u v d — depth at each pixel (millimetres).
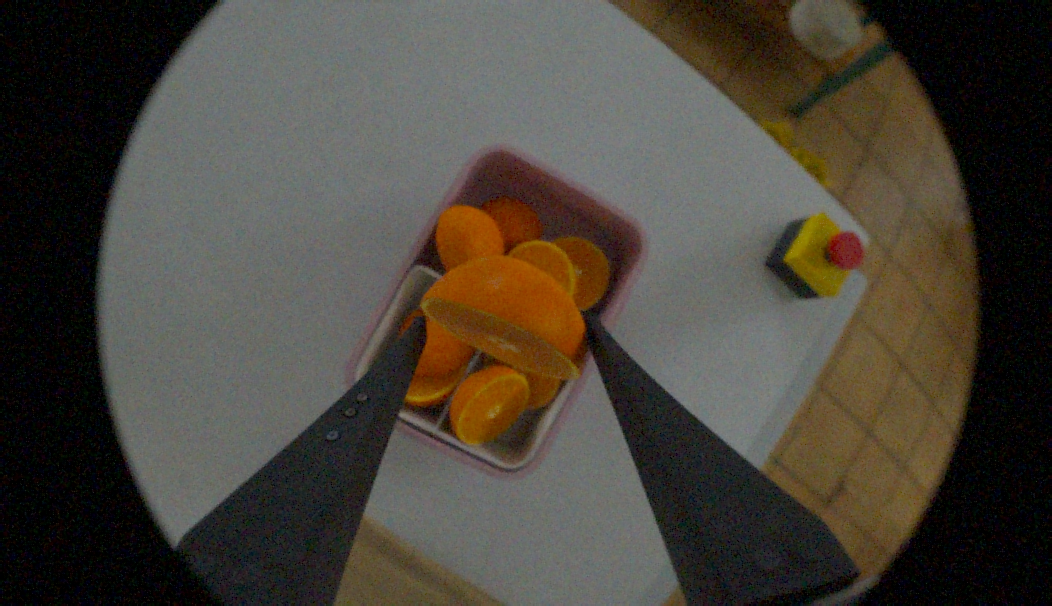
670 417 94
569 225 390
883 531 1418
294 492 68
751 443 414
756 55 1446
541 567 375
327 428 86
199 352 342
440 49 391
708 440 86
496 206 352
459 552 365
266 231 358
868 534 1405
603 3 420
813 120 1465
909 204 1524
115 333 328
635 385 108
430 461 367
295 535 59
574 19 414
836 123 1483
